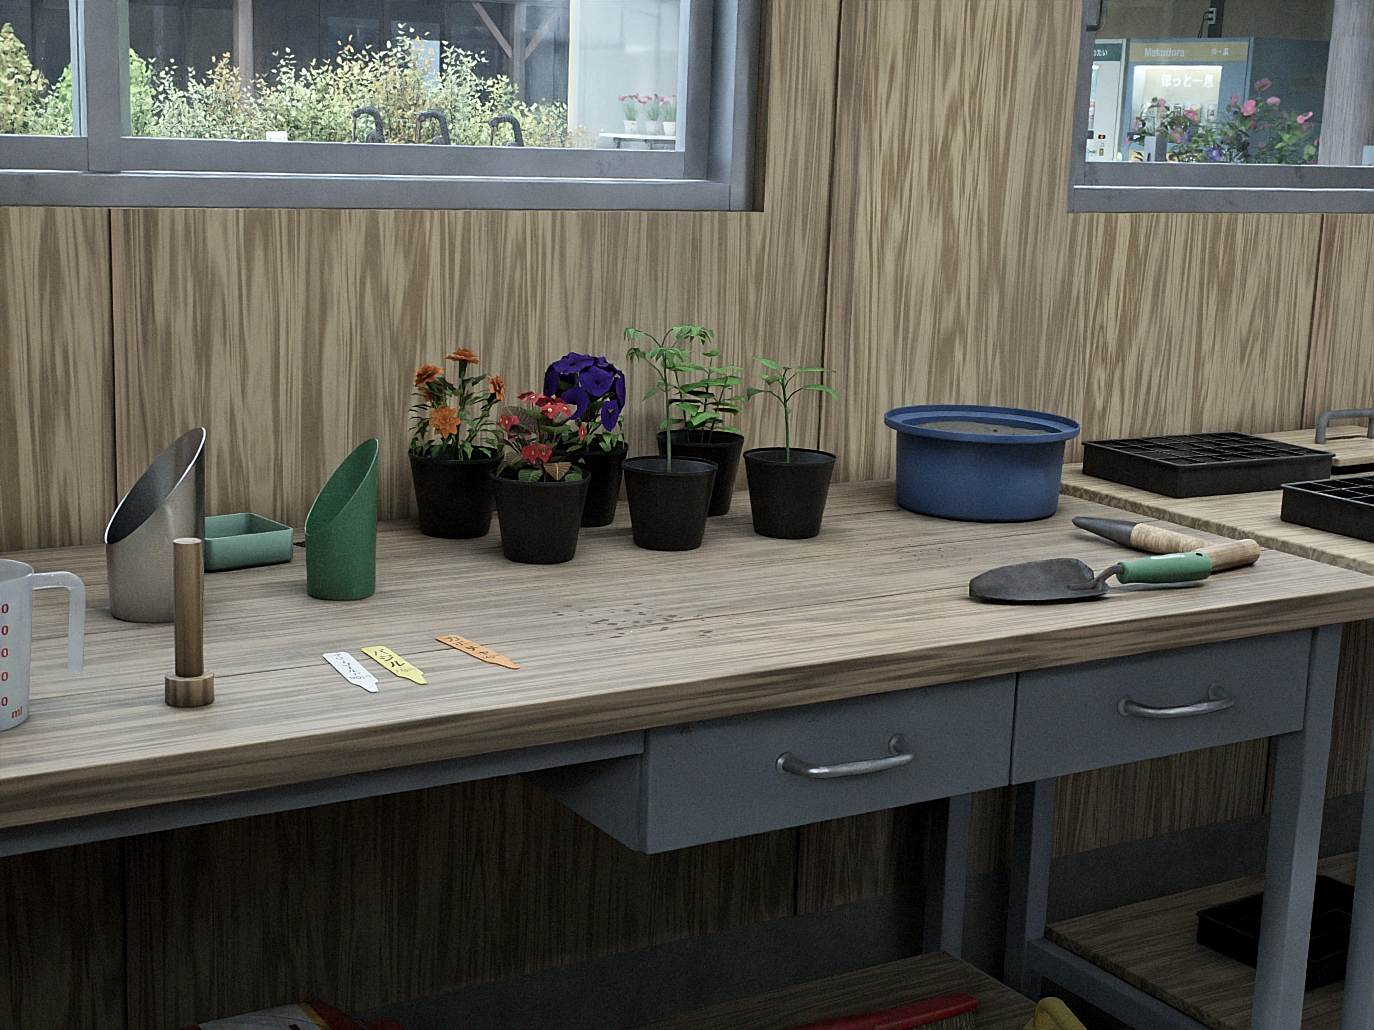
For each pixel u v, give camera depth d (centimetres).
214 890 225.2
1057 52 266.6
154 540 178.0
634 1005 259.7
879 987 264.0
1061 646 190.3
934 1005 245.5
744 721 177.3
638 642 179.3
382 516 227.3
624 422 241.9
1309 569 219.4
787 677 173.5
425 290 224.7
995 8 259.7
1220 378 294.9
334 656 170.8
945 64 257.1
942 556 218.6
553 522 206.6
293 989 232.9
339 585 189.6
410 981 241.1
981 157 263.2
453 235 225.2
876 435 262.8
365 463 193.4
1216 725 210.5
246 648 172.8
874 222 256.0
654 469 222.8
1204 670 207.9
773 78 243.7
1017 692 194.7
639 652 176.1
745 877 265.4
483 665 170.2
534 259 231.2
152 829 150.4
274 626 180.2
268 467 218.9
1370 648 325.1
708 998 266.0
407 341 224.7
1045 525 237.8
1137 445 270.9
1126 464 265.2
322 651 172.7
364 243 219.8
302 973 233.1
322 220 216.7
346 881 233.8
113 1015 221.7
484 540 218.4
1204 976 271.5
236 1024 201.4
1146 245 281.9
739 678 170.7
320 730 151.3
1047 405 277.8
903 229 258.7
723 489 235.0
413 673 166.7
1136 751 204.8
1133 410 286.7
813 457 230.5
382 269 221.5
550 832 247.6
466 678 166.2
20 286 201.3
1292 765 220.1
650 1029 249.6
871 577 207.8
